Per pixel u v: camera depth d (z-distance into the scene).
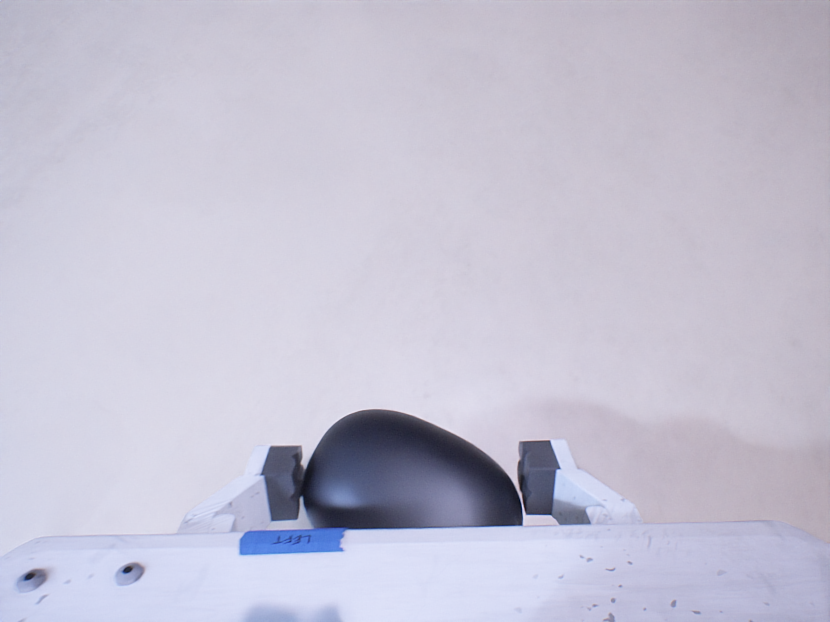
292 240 0.303
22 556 0.138
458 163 0.326
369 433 0.184
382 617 0.122
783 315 0.310
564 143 0.336
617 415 0.286
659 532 0.142
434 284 0.301
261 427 0.271
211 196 0.307
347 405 0.277
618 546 0.138
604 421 0.284
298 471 0.189
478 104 0.340
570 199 0.324
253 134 0.322
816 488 0.281
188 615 0.123
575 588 0.128
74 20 0.337
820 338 0.308
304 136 0.324
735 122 0.350
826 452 0.288
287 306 0.291
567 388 0.288
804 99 0.360
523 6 0.367
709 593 0.126
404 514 0.173
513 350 0.292
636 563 0.134
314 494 0.181
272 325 0.287
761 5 0.384
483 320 0.296
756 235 0.325
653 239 0.320
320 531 0.144
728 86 0.359
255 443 0.268
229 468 0.264
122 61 0.331
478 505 0.175
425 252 0.306
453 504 0.174
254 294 0.292
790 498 0.279
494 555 0.136
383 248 0.305
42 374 0.271
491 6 0.365
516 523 0.180
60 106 0.318
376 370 0.284
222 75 0.333
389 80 0.341
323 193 0.313
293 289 0.294
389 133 0.329
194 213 0.303
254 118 0.325
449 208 0.316
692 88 0.356
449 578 0.131
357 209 0.312
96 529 0.251
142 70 0.330
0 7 0.336
